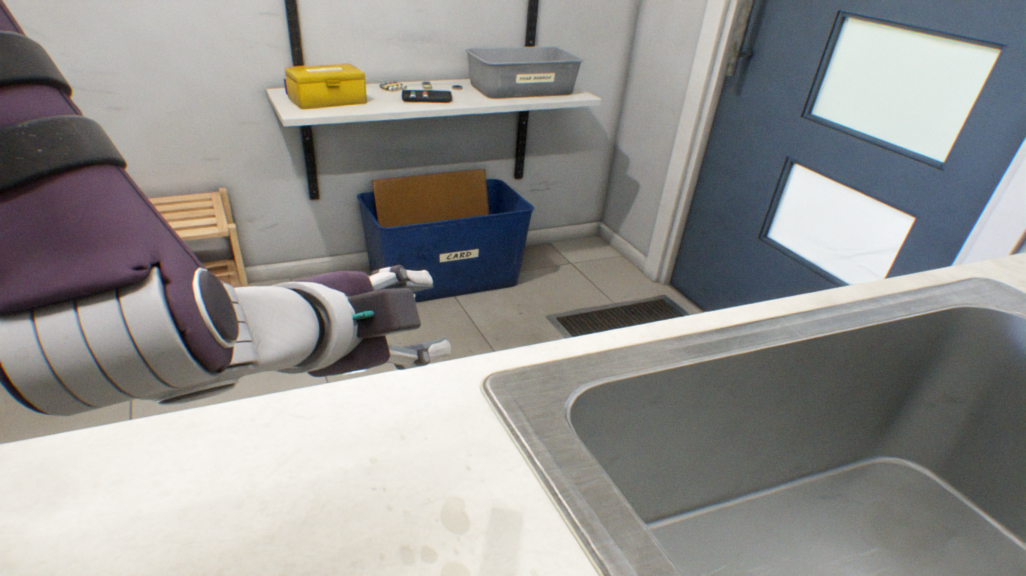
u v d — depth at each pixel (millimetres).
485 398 547
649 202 2308
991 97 1270
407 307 317
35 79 171
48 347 168
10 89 167
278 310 264
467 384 562
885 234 1554
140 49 1732
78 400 177
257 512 441
